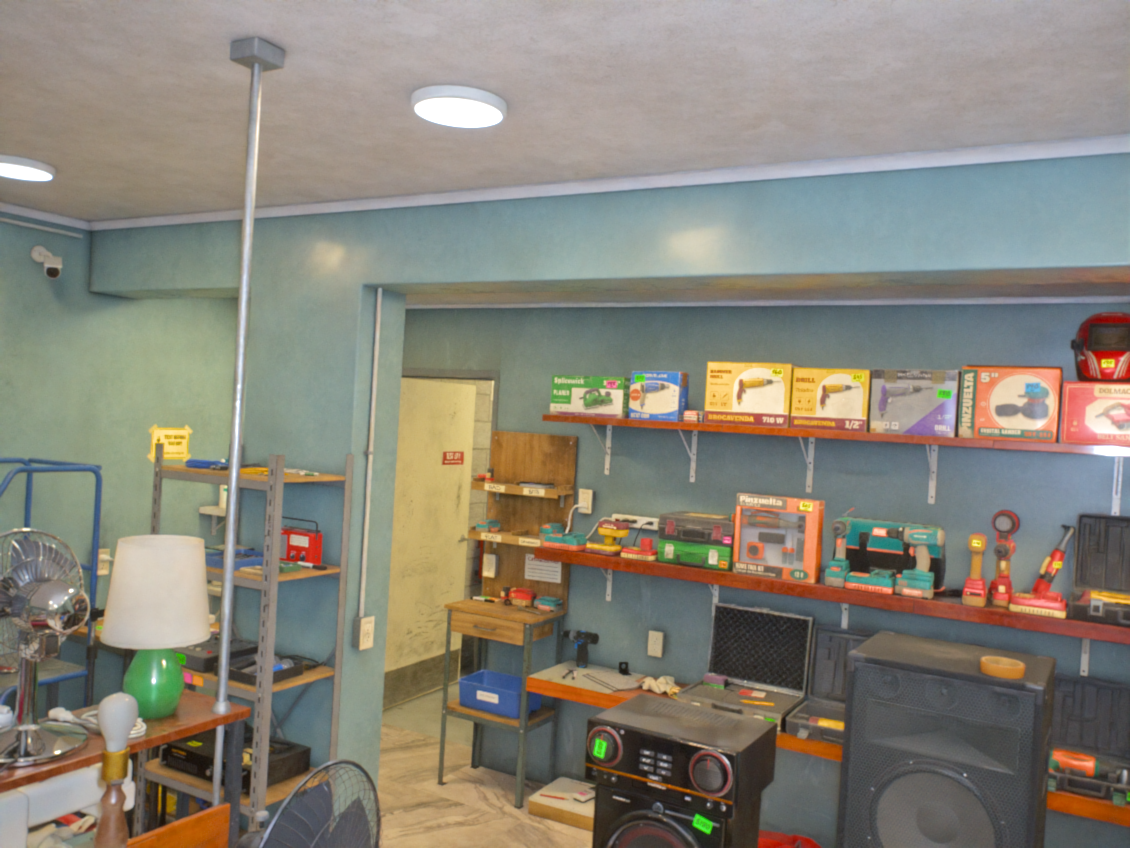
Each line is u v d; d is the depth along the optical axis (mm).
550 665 4814
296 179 3184
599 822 2531
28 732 1726
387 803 4471
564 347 4811
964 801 2117
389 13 1804
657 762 2425
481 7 1753
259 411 3692
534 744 4851
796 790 4184
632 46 1893
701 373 4444
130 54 2103
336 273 3508
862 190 2574
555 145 2610
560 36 1865
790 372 3856
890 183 2538
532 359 4904
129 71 2215
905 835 2187
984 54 1831
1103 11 1623
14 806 1892
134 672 1939
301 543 3426
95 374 4289
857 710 2217
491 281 3172
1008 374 3458
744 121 2313
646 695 2787
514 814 4432
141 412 4504
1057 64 1858
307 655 3541
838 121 2272
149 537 2044
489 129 2499
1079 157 2319
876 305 4057
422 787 4688
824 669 4087
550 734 4806
